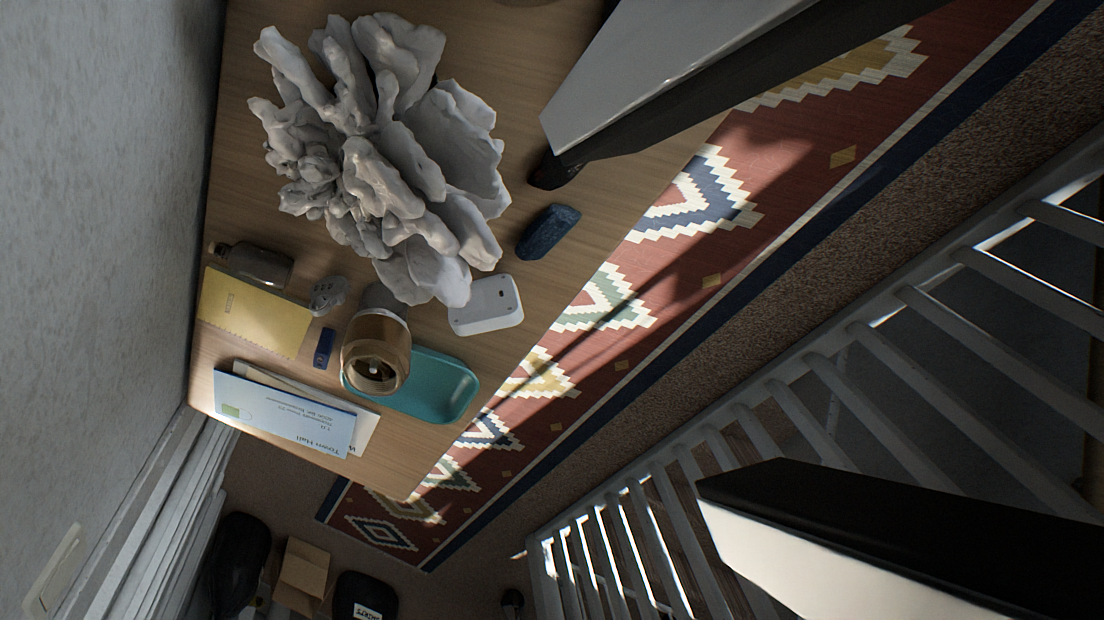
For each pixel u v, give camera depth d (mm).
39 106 229
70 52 237
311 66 372
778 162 913
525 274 402
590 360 1305
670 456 1356
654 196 334
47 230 268
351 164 281
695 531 1764
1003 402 1337
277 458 2208
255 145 430
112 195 325
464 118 239
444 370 489
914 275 915
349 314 501
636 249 1099
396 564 2347
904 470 1494
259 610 3483
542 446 1547
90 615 1153
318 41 301
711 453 1790
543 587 1650
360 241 323
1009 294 1398
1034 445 1256
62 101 243
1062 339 1271
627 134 53
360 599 2412
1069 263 1305
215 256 527
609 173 336
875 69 797
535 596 1667
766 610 975
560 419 1457
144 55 304
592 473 1538
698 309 1122
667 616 1773
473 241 247
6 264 244
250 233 490
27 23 205
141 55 301
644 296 1152
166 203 423
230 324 565
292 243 477
